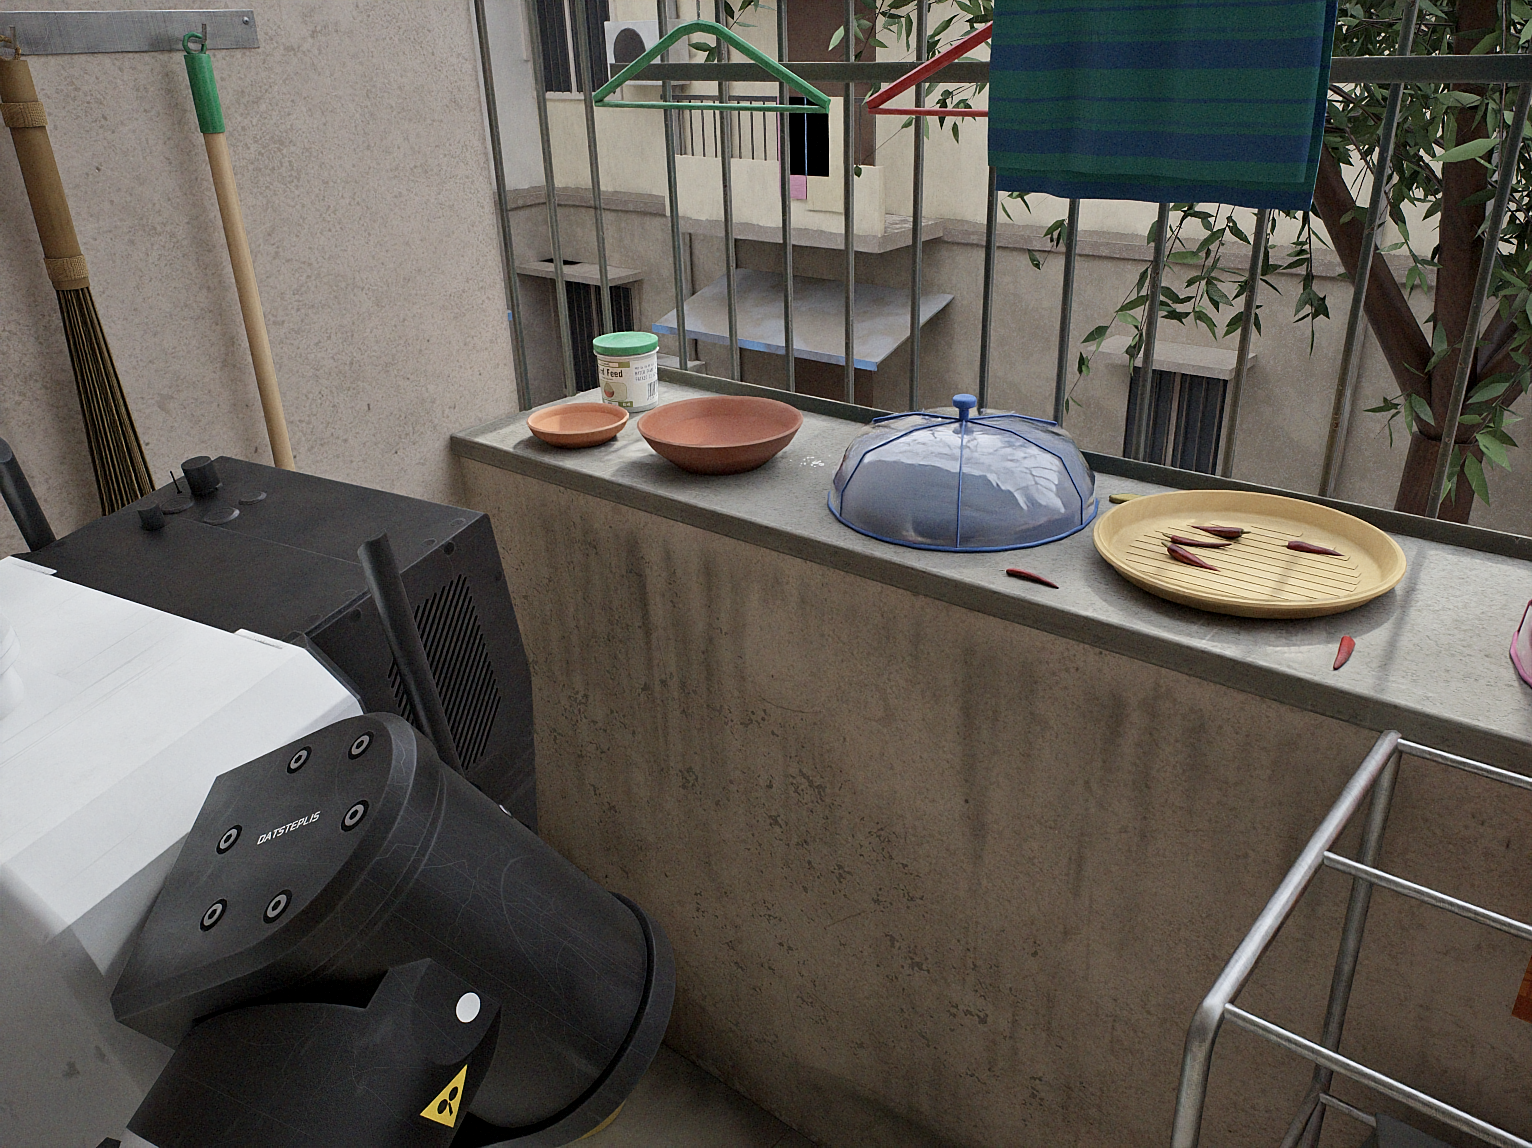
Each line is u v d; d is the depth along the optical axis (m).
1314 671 1.062
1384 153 1.217
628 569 1.625
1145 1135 1.376
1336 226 4.136
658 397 1.898
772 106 1.484
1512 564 1.249
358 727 0.407
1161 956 1.274
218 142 1.370
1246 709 1.114
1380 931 1.106
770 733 1.553
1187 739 1.165
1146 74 1.026
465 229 1.702
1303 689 1.057
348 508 0.610
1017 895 1.375
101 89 1.310
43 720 0.478
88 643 0.523
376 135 1.565
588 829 1.914
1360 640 1.111
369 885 0.358
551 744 1.898
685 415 1.672
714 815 1.690
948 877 1.436
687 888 1.793
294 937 0.352
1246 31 0.957
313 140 1.502
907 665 1.363
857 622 1.389
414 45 1.576
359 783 0.382
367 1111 0.357
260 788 0.418
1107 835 1.265
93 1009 0.422
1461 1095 1.111
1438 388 4.247
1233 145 0.989
